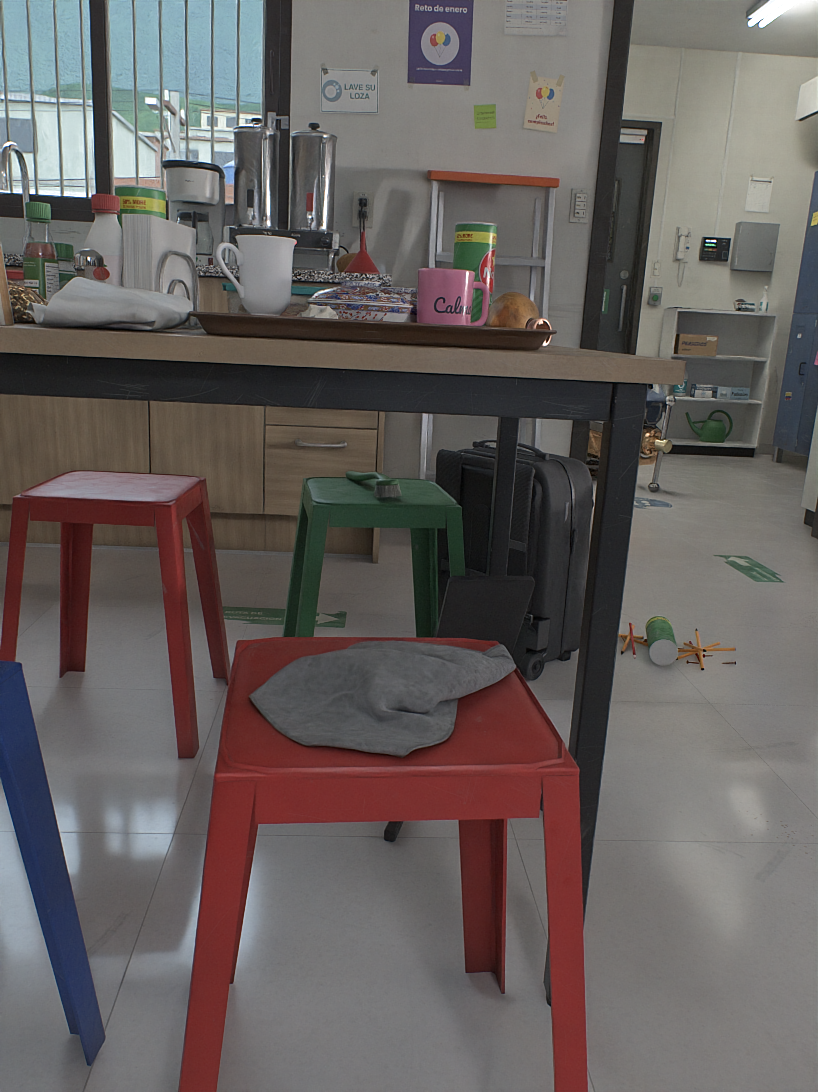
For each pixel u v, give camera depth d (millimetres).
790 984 1063
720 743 1689
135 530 2824
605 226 3096
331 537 2863
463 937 1115
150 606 2305
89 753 1528
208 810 1371
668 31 5168
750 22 4760
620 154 5670
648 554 3129
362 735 663
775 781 1554
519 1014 994
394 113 2982
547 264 2974
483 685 747
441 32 2927
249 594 2447
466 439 3274
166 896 1164
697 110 5544
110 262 1110
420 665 709
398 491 1571
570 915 664
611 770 1563
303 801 624
